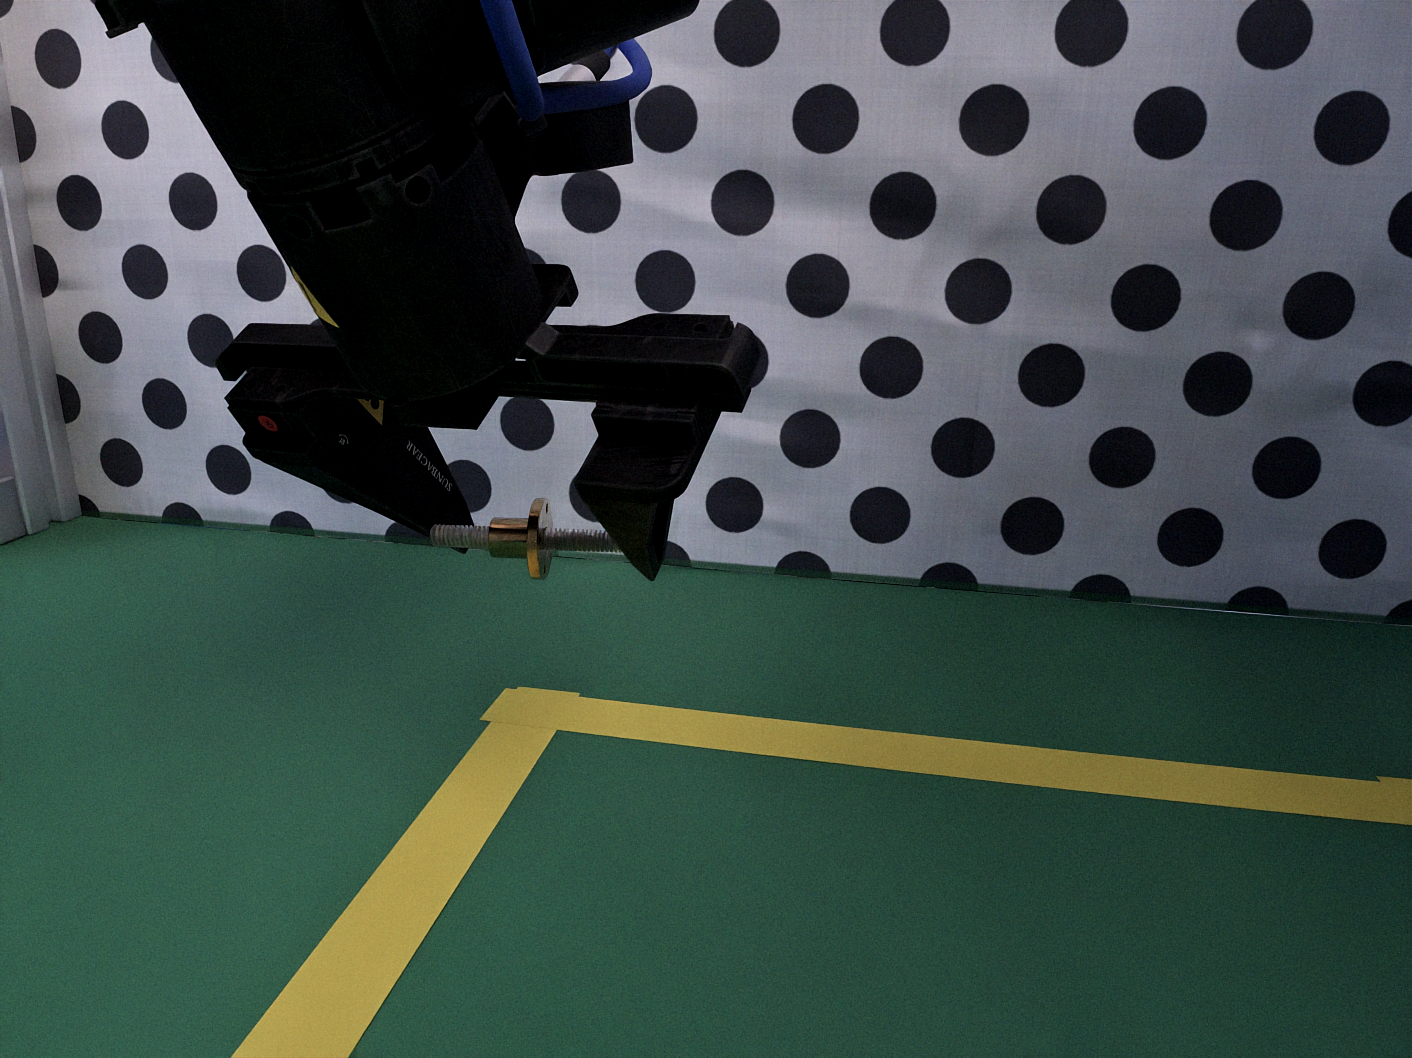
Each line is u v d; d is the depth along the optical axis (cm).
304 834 27.8
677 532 49.5
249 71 18.3
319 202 20.8
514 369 26.8
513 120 27.2
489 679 37.5
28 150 49.9
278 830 28.0
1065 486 44.9
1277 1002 22.1
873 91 41.3
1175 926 24.6
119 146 48.9
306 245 21.4
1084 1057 20.6
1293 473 42.7
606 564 50.1
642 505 24.5
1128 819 29.1
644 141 43.8
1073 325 42.7
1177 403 42.8
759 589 47.1
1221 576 44.8
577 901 25.4
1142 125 39.6
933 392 44.8
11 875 25.6
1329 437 41.9
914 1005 22.1
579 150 27.5
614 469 24.6
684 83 42.7
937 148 41.5
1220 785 30.9
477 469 50.6
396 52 18.8
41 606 43.5
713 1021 21.6
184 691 36.0
